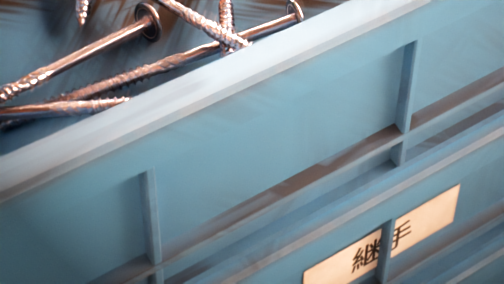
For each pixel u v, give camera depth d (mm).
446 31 443
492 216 559
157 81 505
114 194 379
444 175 487
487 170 538
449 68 461
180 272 430
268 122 407
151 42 524
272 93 377
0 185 331
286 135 419
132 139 348
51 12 537
